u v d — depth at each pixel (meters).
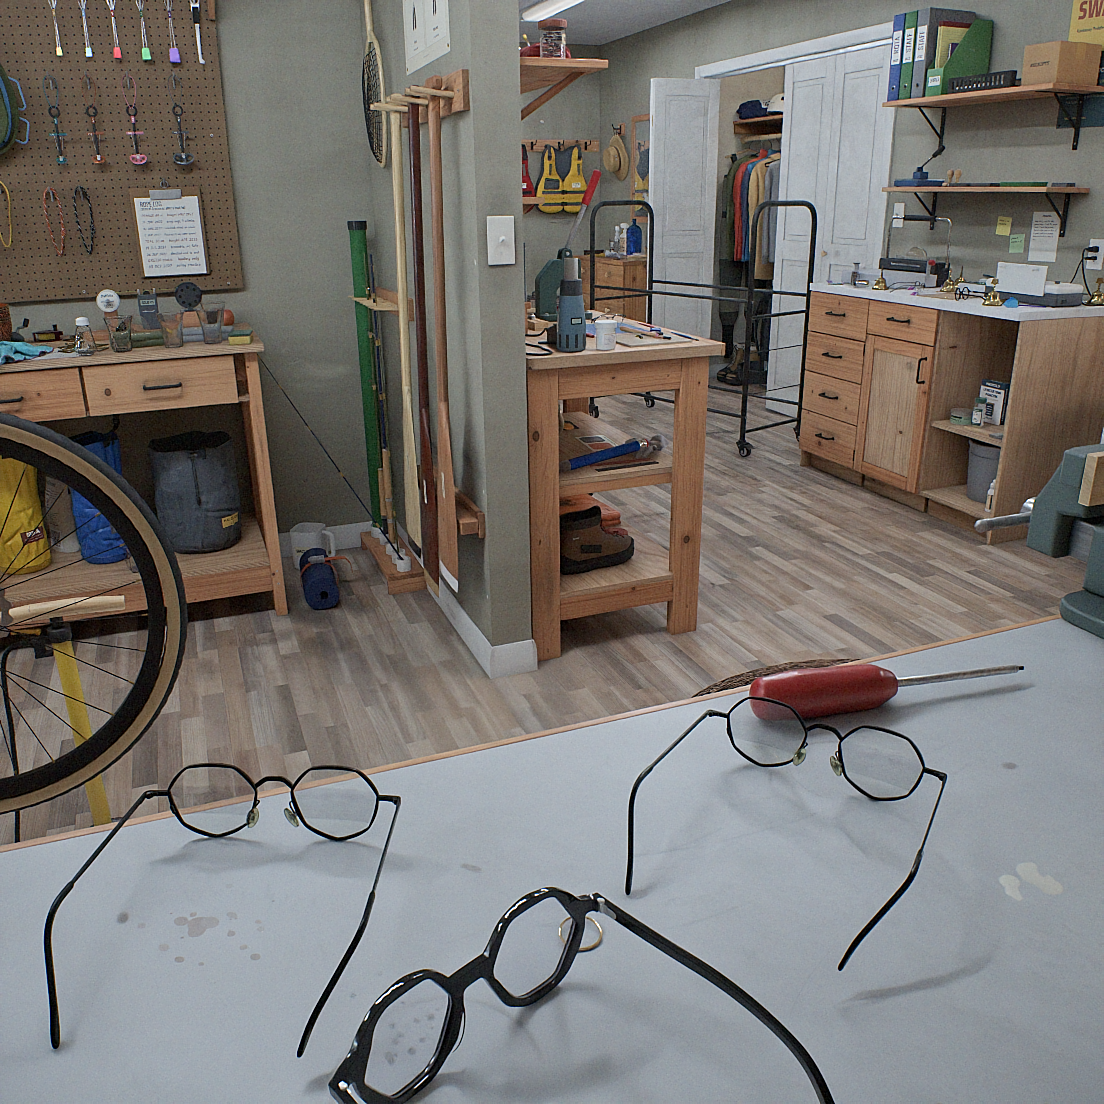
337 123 3.210
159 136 3.006
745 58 5.542
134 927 0.426
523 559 2.625
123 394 2.712
